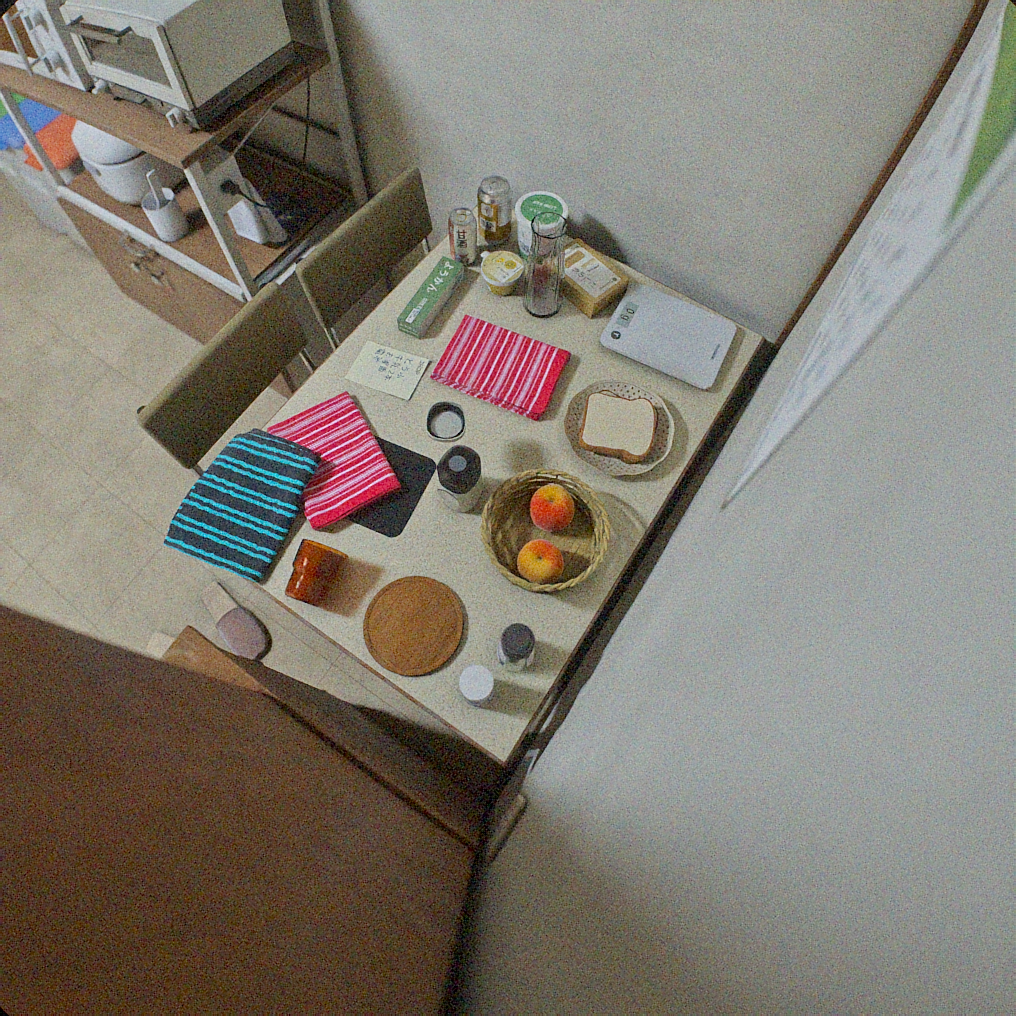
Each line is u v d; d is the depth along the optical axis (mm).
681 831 172
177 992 138
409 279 1260
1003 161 222
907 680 106
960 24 644
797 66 823
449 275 1224
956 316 196
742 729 176
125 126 1137
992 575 98
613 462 1098
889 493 171
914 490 154
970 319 180
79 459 1893
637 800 241
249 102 1163
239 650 1641
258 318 1127
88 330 2093
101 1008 112
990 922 57
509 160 1292
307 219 1584
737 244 1142
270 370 1217
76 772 213
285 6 1248
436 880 444
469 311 1232
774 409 645
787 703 156
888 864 81
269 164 1671
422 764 1363
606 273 1224
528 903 317
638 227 1246
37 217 2324
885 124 816
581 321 1230
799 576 212
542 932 248
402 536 1042
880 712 109
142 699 364
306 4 1215
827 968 78
